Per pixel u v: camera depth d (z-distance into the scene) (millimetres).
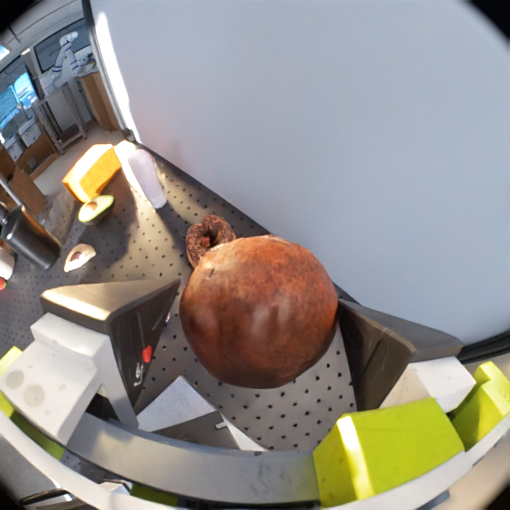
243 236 409
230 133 282
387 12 51
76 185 401
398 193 170
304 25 101
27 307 342
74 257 369
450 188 122
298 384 297
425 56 63
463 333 187
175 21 150
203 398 279
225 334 78
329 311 88
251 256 89
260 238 101
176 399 275
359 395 63
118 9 140
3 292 356
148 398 284
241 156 306
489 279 126
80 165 426
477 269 135
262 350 75
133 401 51
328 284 94
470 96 58
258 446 244
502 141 57
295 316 80
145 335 63
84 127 2016
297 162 241
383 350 58
